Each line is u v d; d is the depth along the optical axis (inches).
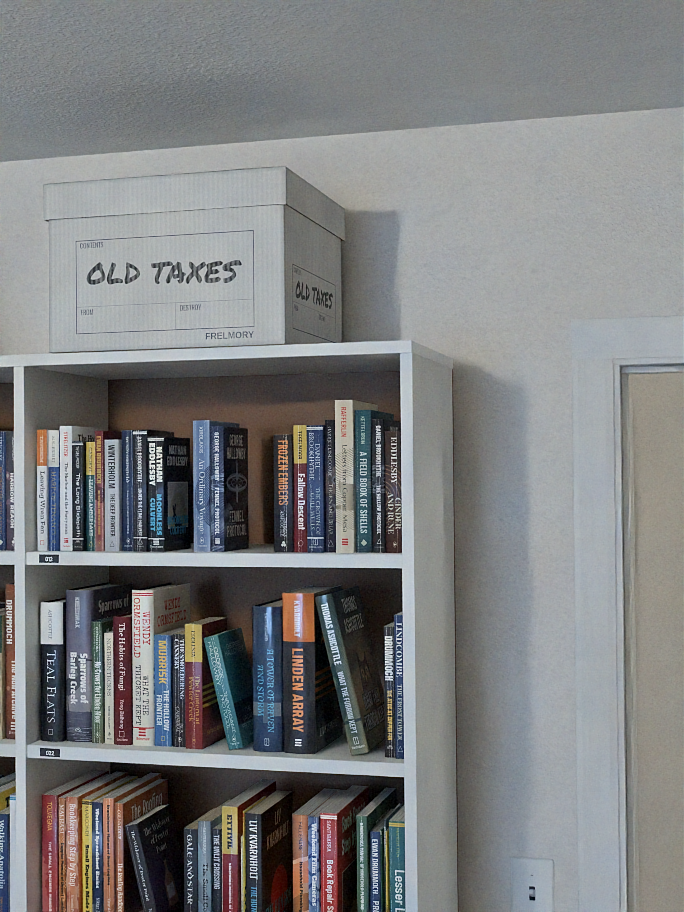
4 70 75.88
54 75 76.89
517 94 81.53
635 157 85.40
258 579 90.83
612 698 84.97
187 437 92.36
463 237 88.31
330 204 86.35
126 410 93.62
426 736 78.33
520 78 78.27
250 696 82.96
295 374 90.34
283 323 77.62
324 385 89.78
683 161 84.60
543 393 86.75
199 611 91.94
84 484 82.87
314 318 83.33
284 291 77.67
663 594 172.58
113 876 82.05
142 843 81.91
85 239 81.05
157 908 81.66
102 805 82.40
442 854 82.35
